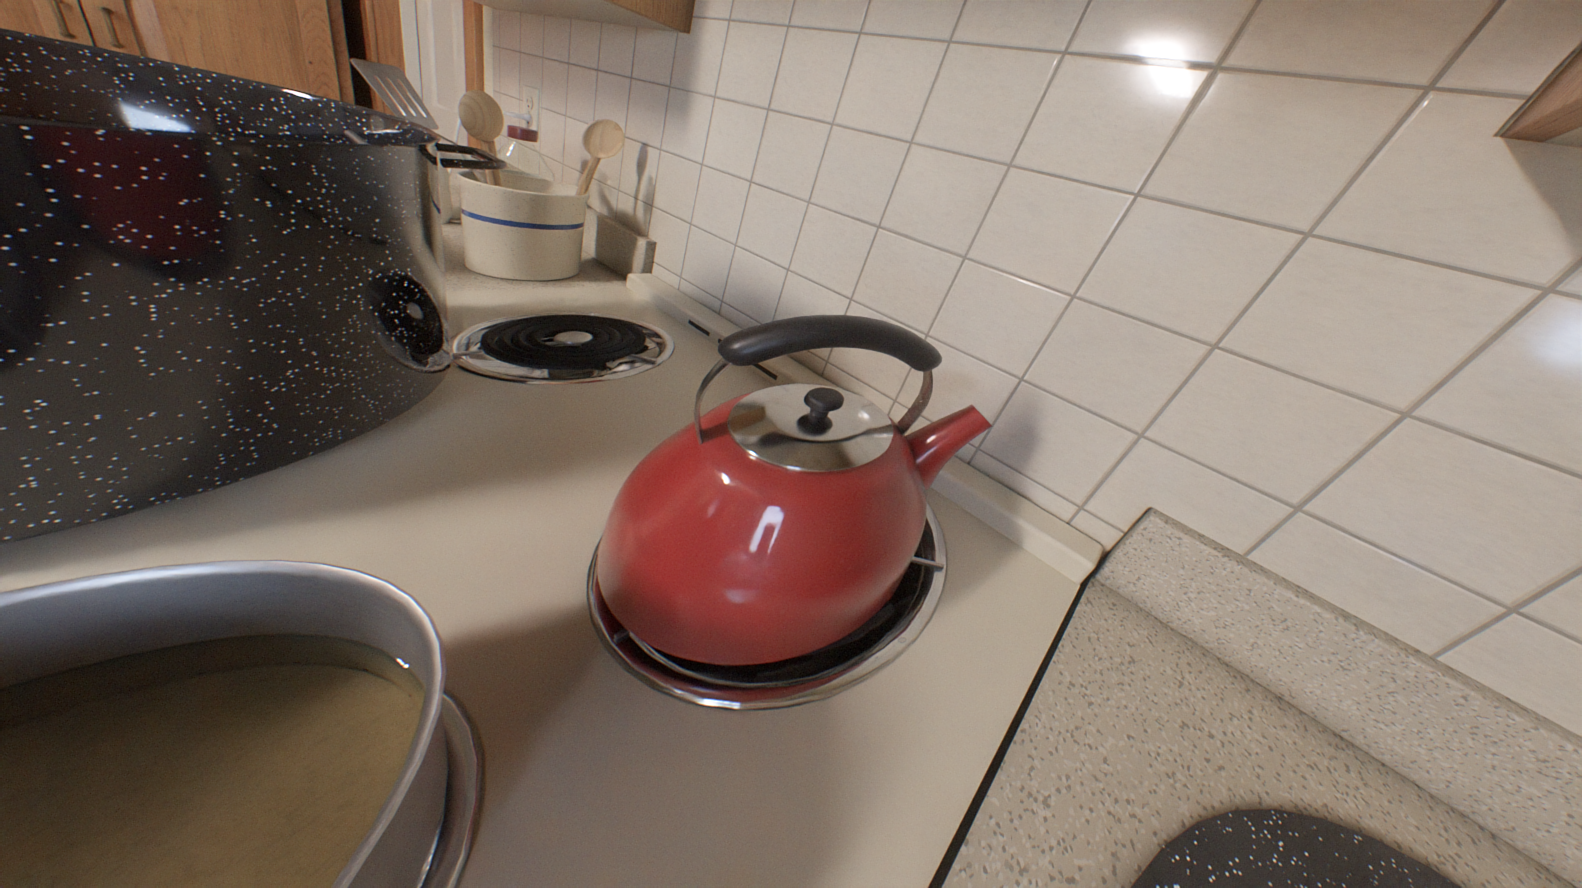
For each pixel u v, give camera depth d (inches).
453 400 14.77
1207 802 9.66
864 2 16.76
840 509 9.26
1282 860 8.71
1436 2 9.33
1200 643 13.38
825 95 18.48
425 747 4.97
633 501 9.57
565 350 18.47
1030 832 8.45
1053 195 14.17
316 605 6.58
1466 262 9.69
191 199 7.65
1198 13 11.48
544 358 17.57
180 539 9.19
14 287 6.73
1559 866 10.00
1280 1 10.61
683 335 23.21
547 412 15.37
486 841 6.62
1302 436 11.73
